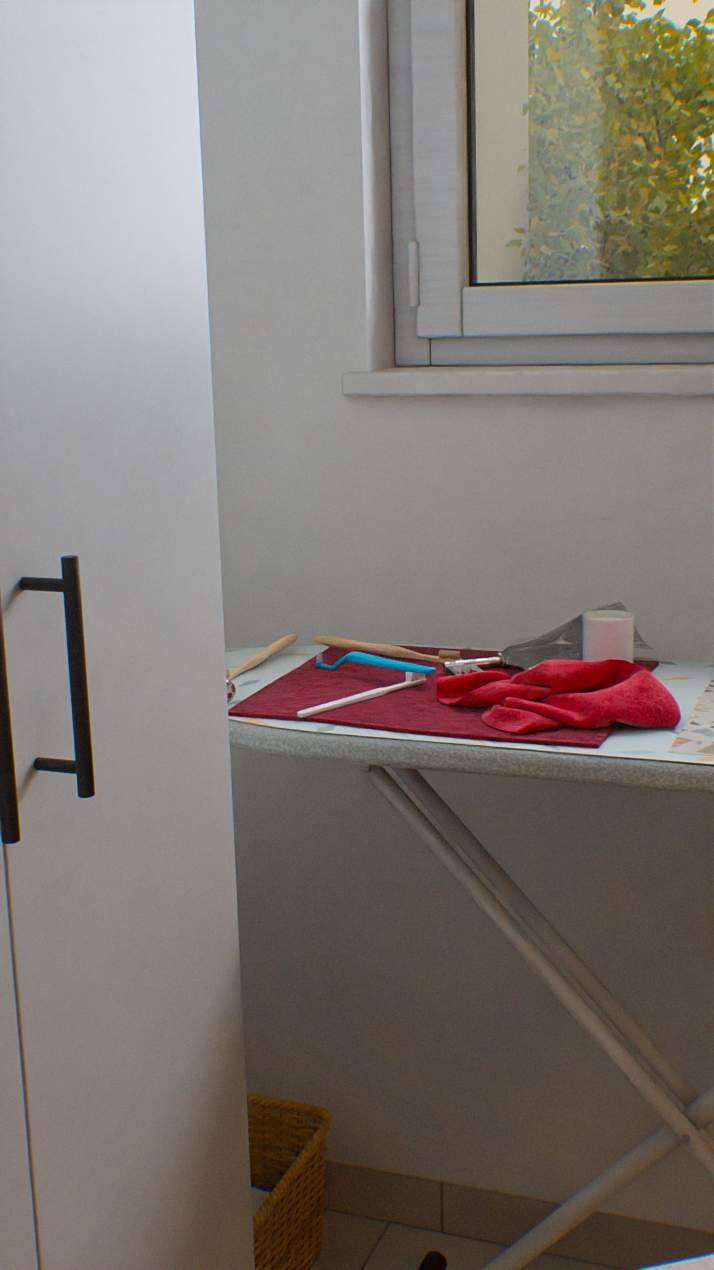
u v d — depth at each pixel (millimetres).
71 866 1115
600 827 1942
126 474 1159
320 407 1955
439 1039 2093
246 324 1967
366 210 1886
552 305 1893
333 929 2116
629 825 1928
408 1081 2126
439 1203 2144
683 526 1822
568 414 1842
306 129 1882
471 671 1682
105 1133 1183
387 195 1953
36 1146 1090
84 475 1103
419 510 1937
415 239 1938
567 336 1917
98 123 1095
